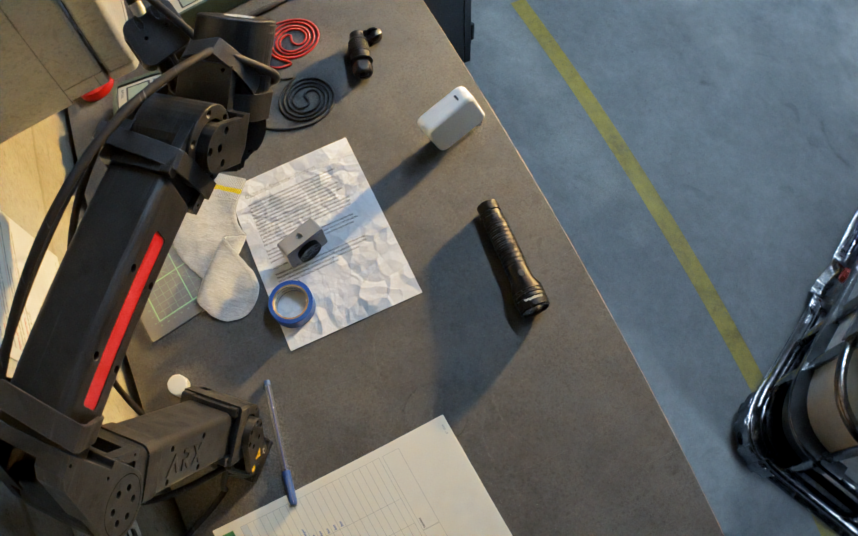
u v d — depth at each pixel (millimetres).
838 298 1398
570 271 857
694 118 1932
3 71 574
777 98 1952
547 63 2009
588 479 773
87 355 395
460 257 868
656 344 1717
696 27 2048
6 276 605
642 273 1781
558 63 2007
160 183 436
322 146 929
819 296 1643
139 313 444
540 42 2036
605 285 1774
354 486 779
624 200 1851
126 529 449
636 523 753
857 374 1120
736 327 1721
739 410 1617
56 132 928
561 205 1853
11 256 633
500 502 769
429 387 816
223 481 723
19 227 679
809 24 2053
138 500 462
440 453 789
